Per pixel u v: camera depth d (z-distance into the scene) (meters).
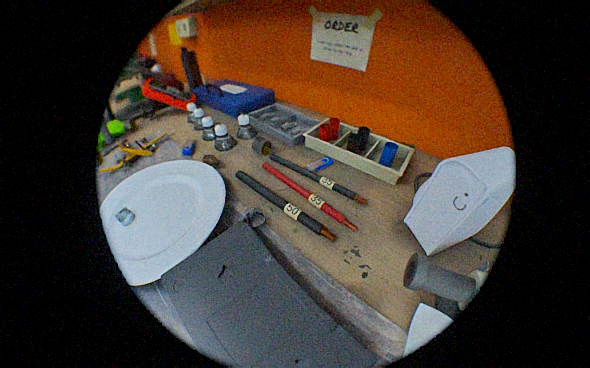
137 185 0.284
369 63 0.385
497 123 0.279
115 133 0.420
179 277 0.172
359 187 0.312
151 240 0.221
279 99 0.632
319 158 0.372
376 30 0.338
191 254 0.191
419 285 0.145
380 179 0.327
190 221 0.246
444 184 0.177
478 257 0.212
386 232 0.249
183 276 0.173
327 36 0.409
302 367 0.123
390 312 0.175
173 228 0.237
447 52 0.281
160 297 0.176
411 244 0.234
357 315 0.173
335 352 0.130
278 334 0.141
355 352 0.129
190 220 0.248
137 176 0.294
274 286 0.171
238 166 0.351
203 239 0.212
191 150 0.375
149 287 0.182
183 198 0.277
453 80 0.299
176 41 0.914
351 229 0.247
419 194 0.222
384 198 0.294
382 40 0.342
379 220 0.263
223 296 0.162
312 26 0.417
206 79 0.833
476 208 0.147
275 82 0.601
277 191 0.304
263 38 0.532
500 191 0.144
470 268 0.202
